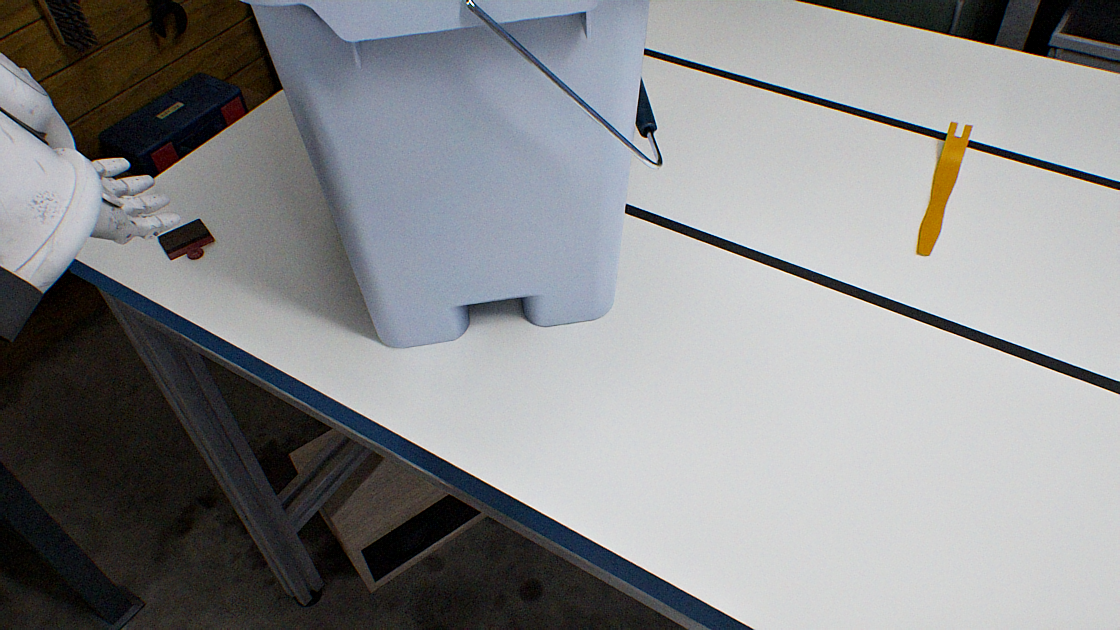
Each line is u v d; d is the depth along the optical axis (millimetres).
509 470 652
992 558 583
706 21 1067
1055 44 1142
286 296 790
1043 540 589
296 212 869
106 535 1511
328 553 1462
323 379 722
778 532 605
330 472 1303
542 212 645
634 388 696
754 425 665
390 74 541
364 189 605
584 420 678
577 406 688
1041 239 781
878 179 849
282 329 763
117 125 1725
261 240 844
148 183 683
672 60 1013
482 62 544
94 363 1782
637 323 743
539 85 563
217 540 1491
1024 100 920
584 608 1370
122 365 1774
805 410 672
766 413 672
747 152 890
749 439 657
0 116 379
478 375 715
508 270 686
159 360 950
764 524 609
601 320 747
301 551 1313
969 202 819
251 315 777
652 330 736
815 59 997
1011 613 557
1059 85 934
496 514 702
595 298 726
